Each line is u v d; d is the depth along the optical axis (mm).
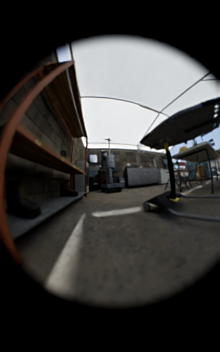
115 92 1401
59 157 493
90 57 421
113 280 92
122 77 921
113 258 182
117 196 1538
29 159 409
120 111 2072
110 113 2123
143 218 505
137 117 2341
